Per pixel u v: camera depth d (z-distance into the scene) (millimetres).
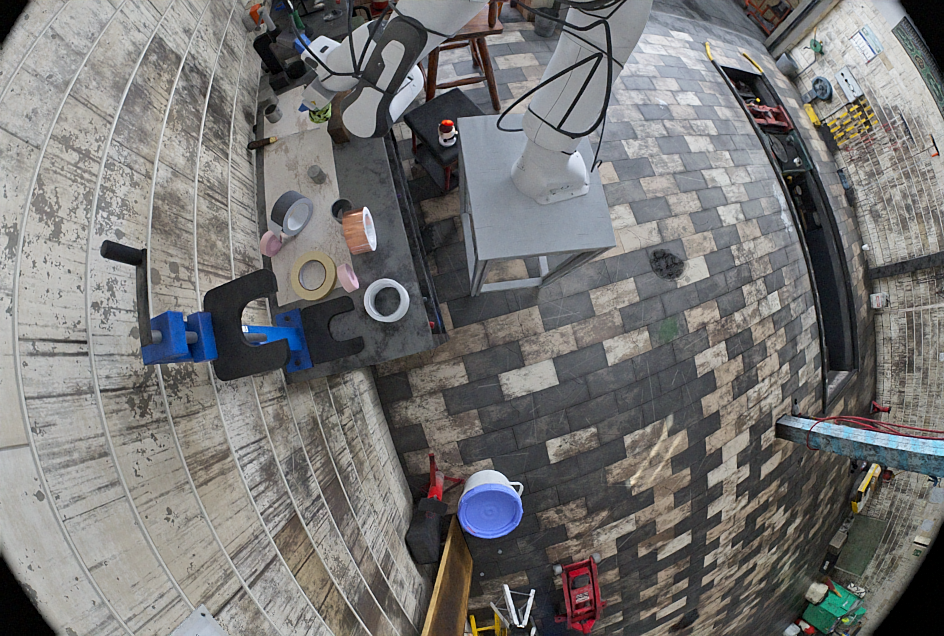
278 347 406
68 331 200
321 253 780
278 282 792
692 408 1610
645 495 1555
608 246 829
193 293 517
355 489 977
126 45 240
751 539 1471
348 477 966
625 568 1493
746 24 2071
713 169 1774
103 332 270
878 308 1547
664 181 1755
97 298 267
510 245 827
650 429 1600
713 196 1751
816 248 2055
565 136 480
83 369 216
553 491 1567
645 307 1672
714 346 1648
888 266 1361
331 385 1104
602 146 1773
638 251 1705
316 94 517
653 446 1589
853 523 1280
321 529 677
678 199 1743
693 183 1758
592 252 916
